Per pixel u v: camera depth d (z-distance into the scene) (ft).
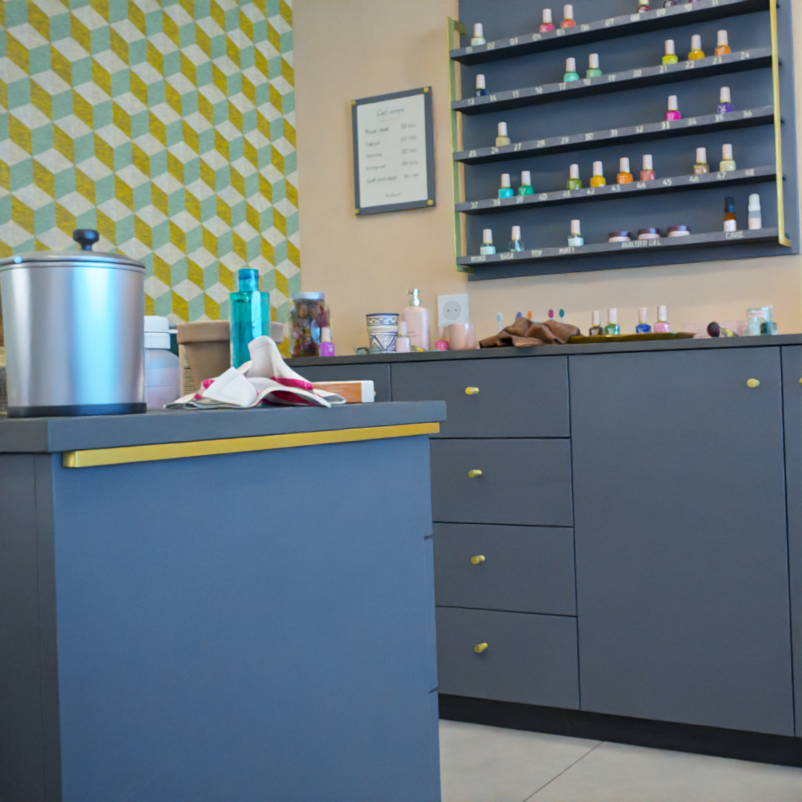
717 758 6.664
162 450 2.655
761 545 6.348
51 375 2.619
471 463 7.246
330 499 3.302
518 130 8.287
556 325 7.227
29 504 2.469
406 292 8.317
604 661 6.816
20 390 2.640
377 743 3.472
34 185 7.007
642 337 6.909
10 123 6.867
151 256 7.859
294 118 9.331
